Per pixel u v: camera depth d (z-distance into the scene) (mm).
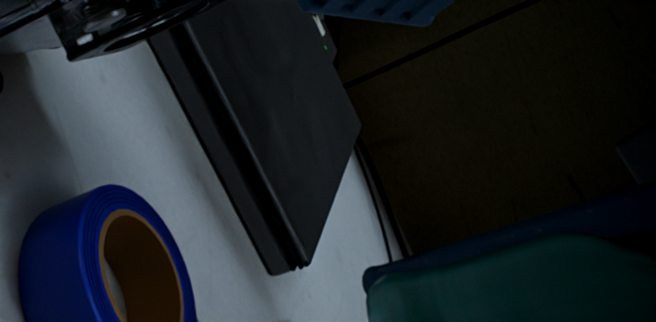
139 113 283
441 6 107
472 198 924
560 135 879
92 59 264
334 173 436
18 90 211
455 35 767
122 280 218
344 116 516
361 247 582
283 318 342
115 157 250
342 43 887
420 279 79
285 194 344
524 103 874
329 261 468
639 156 264
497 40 855
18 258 180
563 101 866
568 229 64
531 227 67
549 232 66
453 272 75
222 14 359
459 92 883
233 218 334
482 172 910
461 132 898
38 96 220
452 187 923
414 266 81
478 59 866
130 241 213
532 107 874
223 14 360
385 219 760
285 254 341
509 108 879
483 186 916
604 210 61
